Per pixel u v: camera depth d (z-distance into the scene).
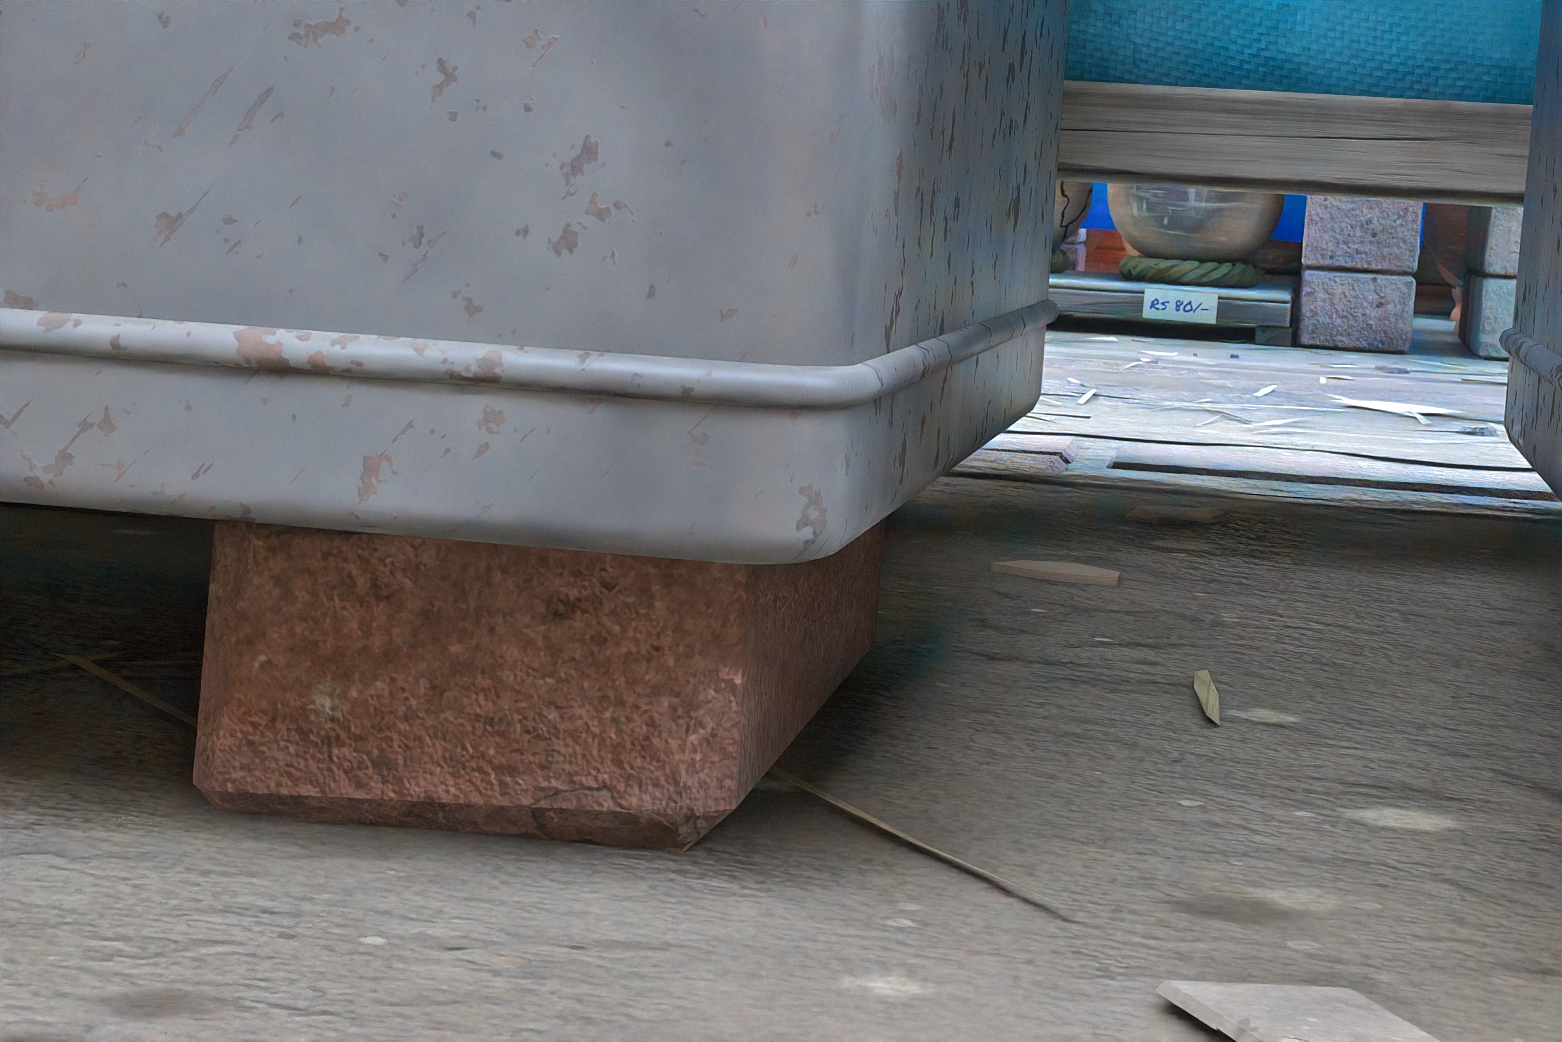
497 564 0.554
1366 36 0.924
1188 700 0.772
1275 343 2.763
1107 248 4.563
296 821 0.571
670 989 0.470
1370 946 0.525
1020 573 1.002
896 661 0.806
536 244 0.463
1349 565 1.089
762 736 0.588
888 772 0.654
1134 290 2.780
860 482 0.486
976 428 0.658
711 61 0.455
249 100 0.469
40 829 0.552
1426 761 0.707
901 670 0.792
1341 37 0.926
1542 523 1.303
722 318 0.459
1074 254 3.567
